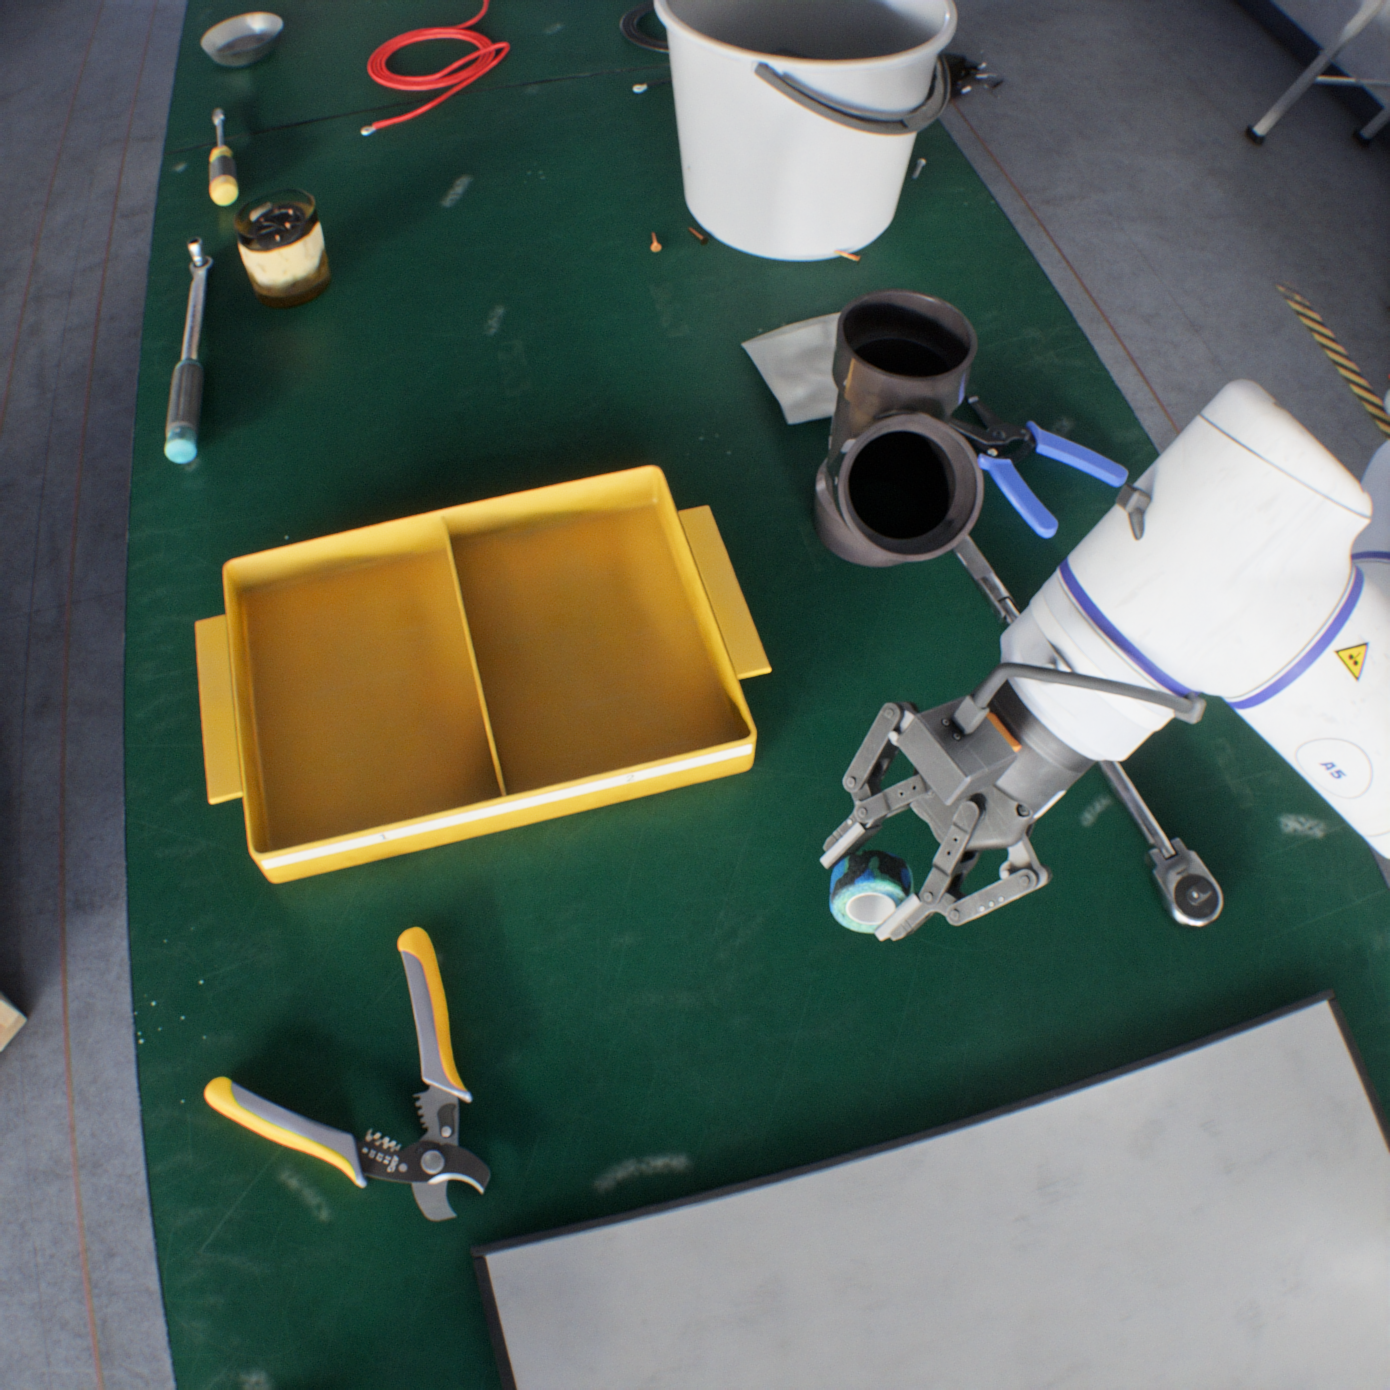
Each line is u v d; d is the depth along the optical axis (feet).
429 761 2.878
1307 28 9.723
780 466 3.391
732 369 3.588
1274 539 1.789
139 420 3.468
